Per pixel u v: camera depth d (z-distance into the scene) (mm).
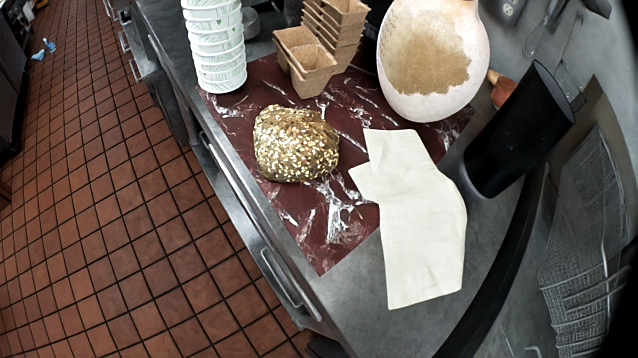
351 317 220
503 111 217
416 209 257
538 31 291
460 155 318
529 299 173
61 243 1112
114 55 1947
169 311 976
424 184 270
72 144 1460
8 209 1190
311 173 288
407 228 260
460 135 338
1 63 1284
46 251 1076
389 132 336
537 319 145
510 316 172
